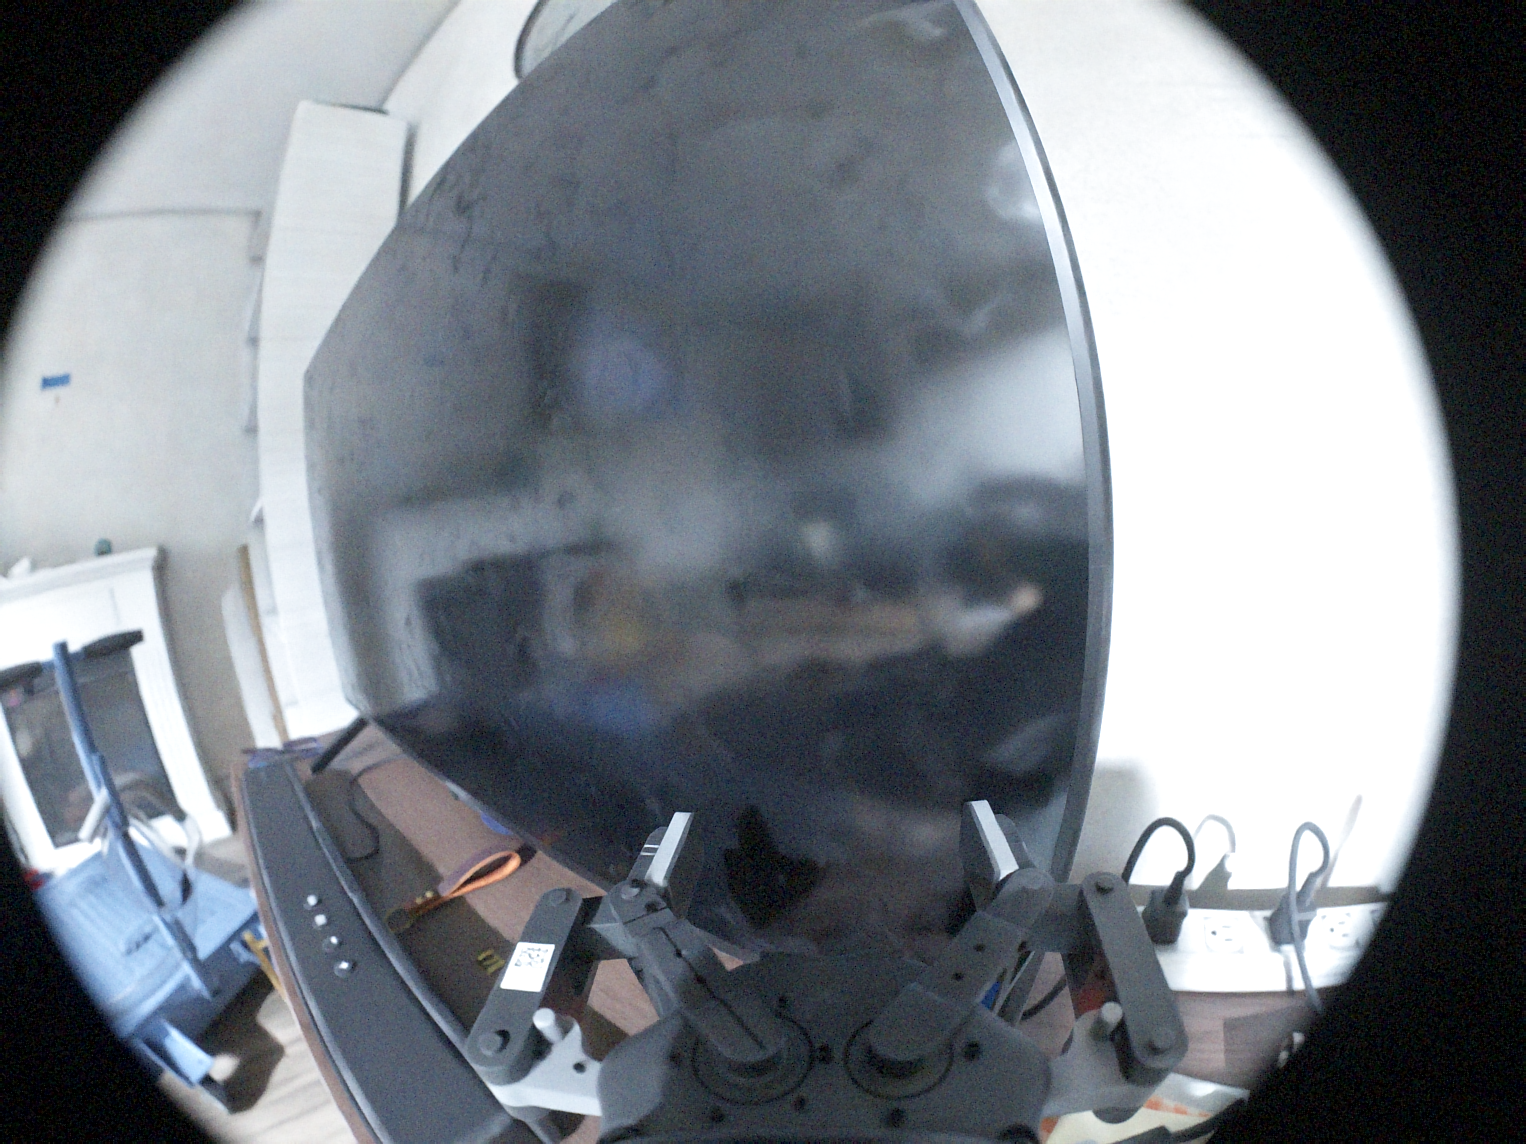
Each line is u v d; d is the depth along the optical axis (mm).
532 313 248
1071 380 116
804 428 170
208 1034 435
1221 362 229
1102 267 267
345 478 512
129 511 1065
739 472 189
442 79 767
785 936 218
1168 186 212
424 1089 149
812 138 142
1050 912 92
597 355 223
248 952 577
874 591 166
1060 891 98
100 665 863
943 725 158
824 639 180
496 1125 138
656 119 178
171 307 1076
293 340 744
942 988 73
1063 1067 54
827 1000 81
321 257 754
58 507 816
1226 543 252
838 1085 61
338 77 816
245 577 1236
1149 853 303
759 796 211
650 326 202
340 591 605
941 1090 55
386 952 245
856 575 169
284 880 294
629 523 228
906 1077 58
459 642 363
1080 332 112
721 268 176
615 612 245
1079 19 189
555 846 337
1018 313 121
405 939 317
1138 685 307
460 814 520
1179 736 287
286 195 653
